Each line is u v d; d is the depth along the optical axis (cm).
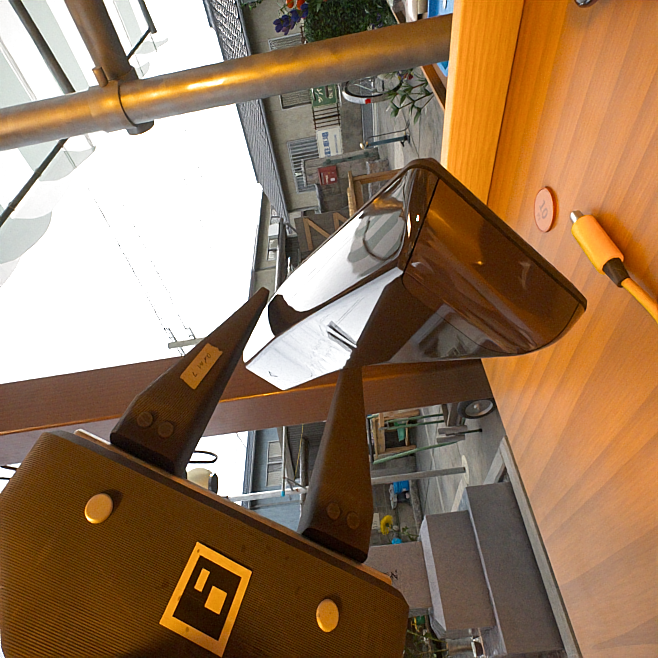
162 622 7.8
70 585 7.7
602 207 17.7
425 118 332.2
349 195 329.0
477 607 160.3
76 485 8.7
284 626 8.5
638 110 15.0
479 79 25.1
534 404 27.1
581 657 135.9
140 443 10.3
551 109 20.9
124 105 53.6
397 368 62.3
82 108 53.7
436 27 50.1
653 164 14.6
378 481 329.7
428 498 575.5
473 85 25.3
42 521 8.1
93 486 8.8
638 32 14.6
